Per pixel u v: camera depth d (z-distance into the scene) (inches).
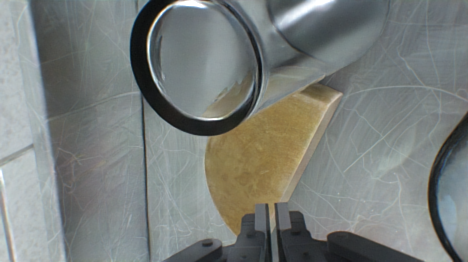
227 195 15.26
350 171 14.34
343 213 14.98
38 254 16.03
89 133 15.03
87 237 16.19
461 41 11.79
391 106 13.08
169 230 18.76
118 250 17.89
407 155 13.39
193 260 8.09
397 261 7.55
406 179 13.66
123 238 17.97
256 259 7.51
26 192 14.94
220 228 17.53
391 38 12.44
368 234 14.86
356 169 14.23
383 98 13.10
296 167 13.70
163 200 18.31
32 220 15.43
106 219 16.82
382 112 13.25
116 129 16.09
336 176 14.61
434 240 13.98
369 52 12.81
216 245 8.54
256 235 8.75
